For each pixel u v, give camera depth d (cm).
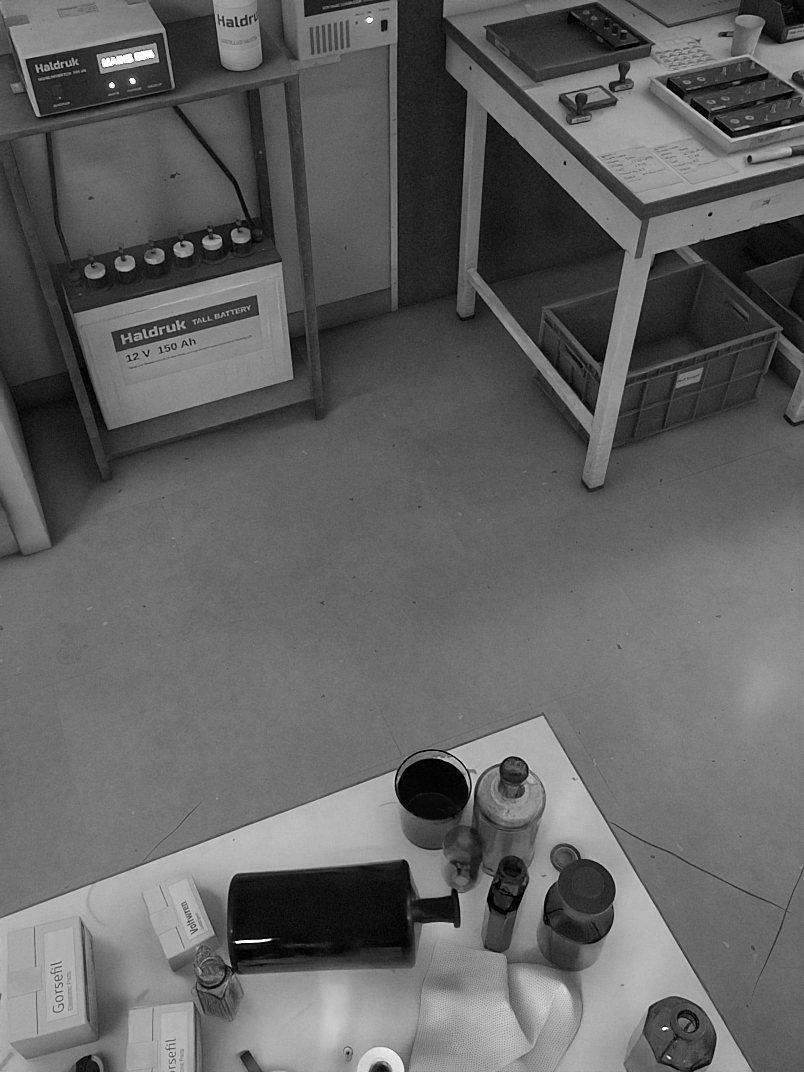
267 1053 105.0
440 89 261.7
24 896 193.4
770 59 229.4
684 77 218.0
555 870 116.8
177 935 109.0
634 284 210.8
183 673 225.1
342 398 282.4
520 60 227.8
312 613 234.9
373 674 223.7
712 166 200.6
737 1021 176.3
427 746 212.0
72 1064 104.7
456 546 246.8
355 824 120.9
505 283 314.8
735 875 192.9
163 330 248.8
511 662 224.9
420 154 273.0
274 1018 107.1
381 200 278.6
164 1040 101.3
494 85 236.3
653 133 209.6
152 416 266.4
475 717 216.2
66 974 104.7
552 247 313.6
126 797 206.1
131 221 255.4
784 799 202.6
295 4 222.1
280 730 215.2
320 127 256.7
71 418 279.8
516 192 293.8
